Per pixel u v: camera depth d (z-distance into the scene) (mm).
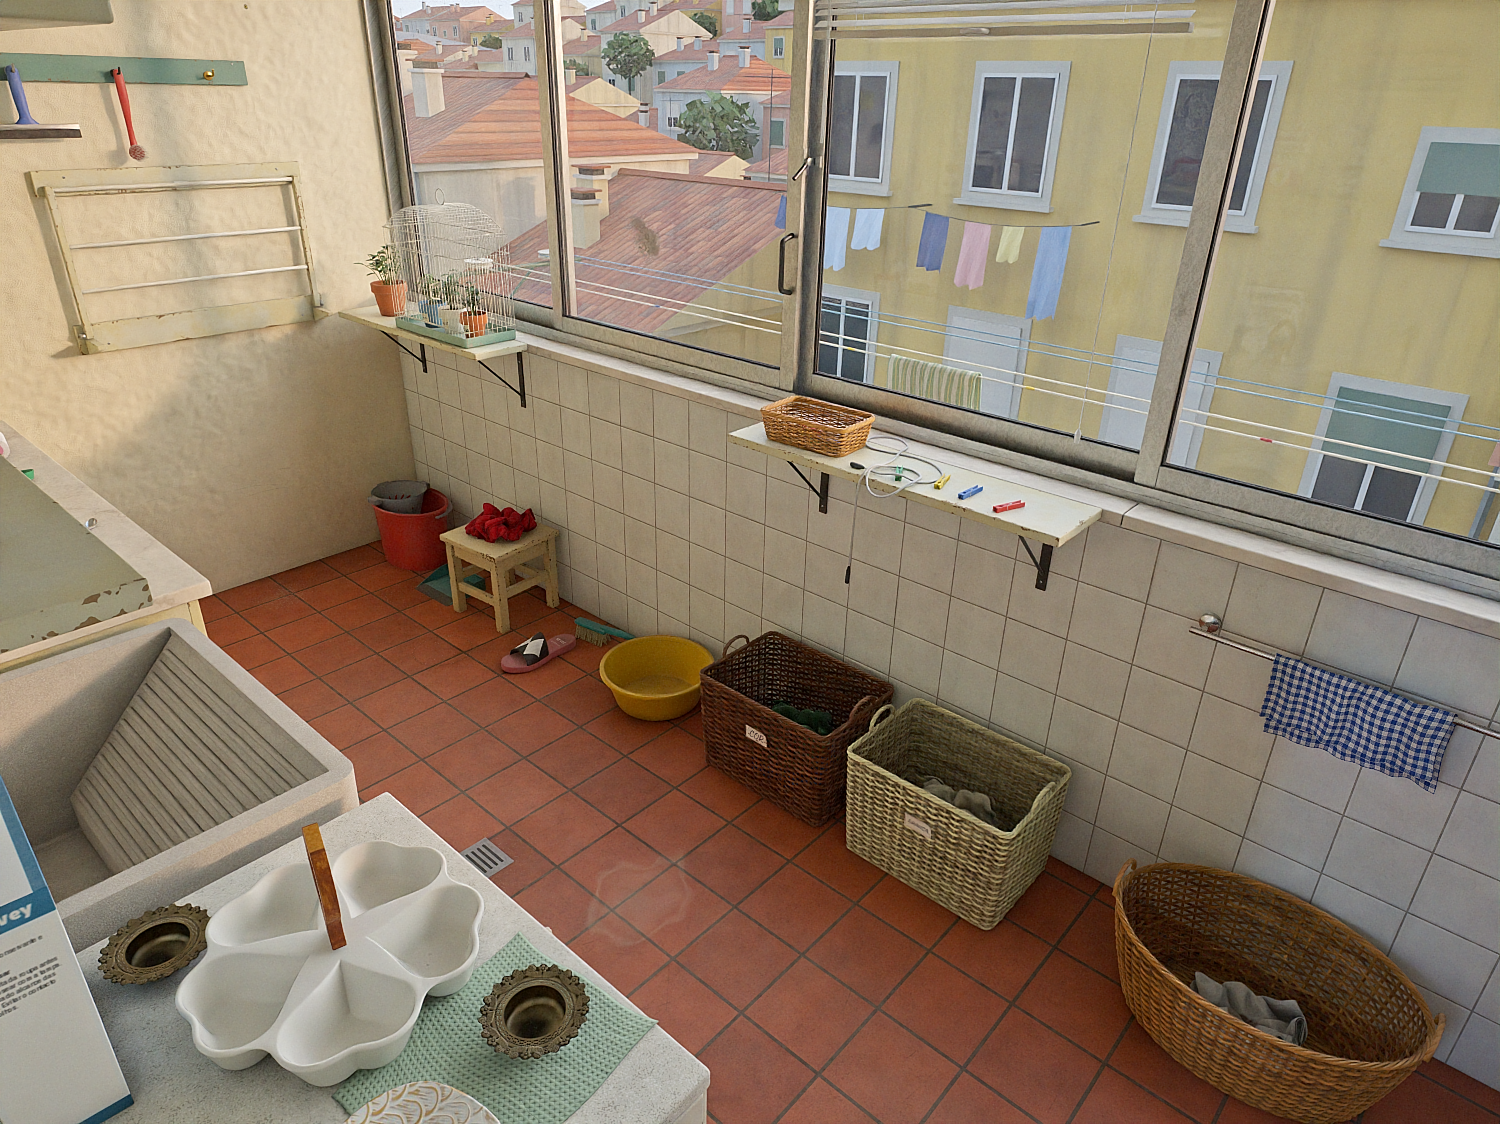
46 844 1580
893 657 2527
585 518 3267
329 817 1285
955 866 2155
